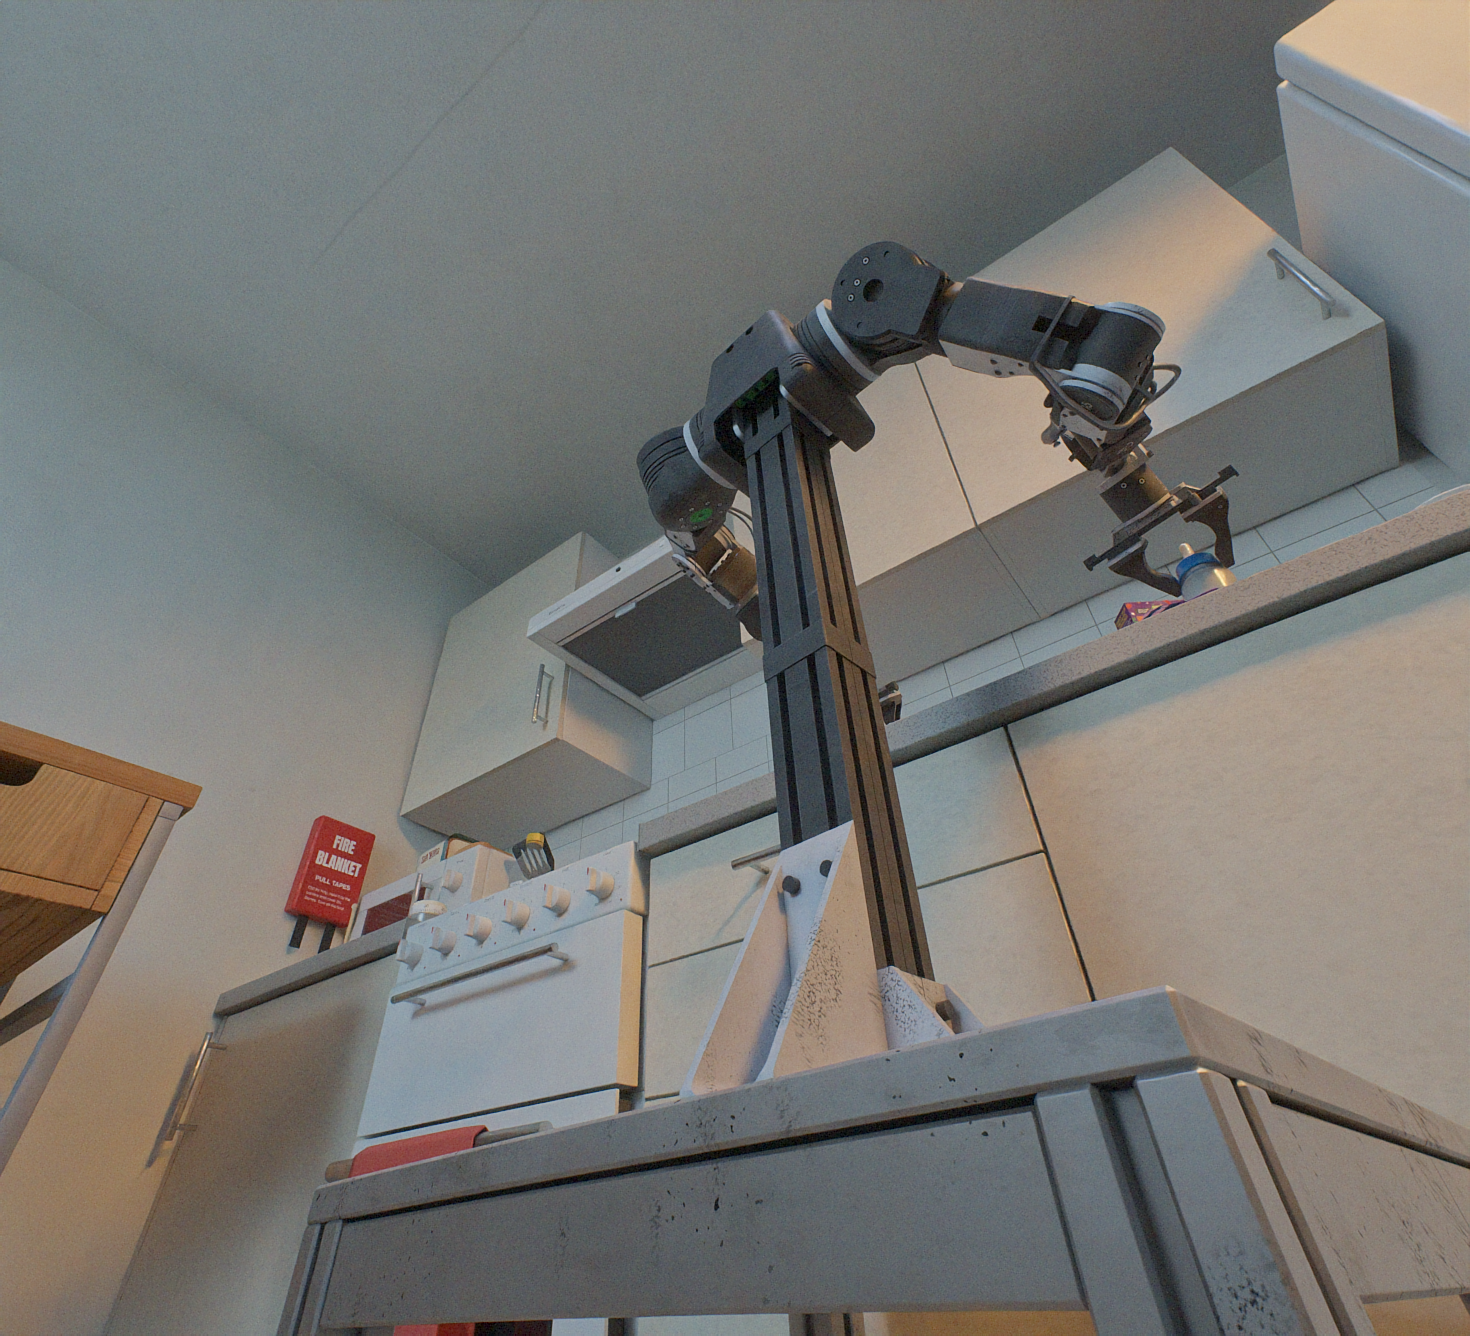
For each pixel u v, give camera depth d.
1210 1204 0.152
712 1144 0.239
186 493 1.948
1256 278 1.223
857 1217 0.200
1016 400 1.413
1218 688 0.703
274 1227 1.118
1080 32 1.576
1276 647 0.691
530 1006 0.987
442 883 1.601
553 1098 0.903
